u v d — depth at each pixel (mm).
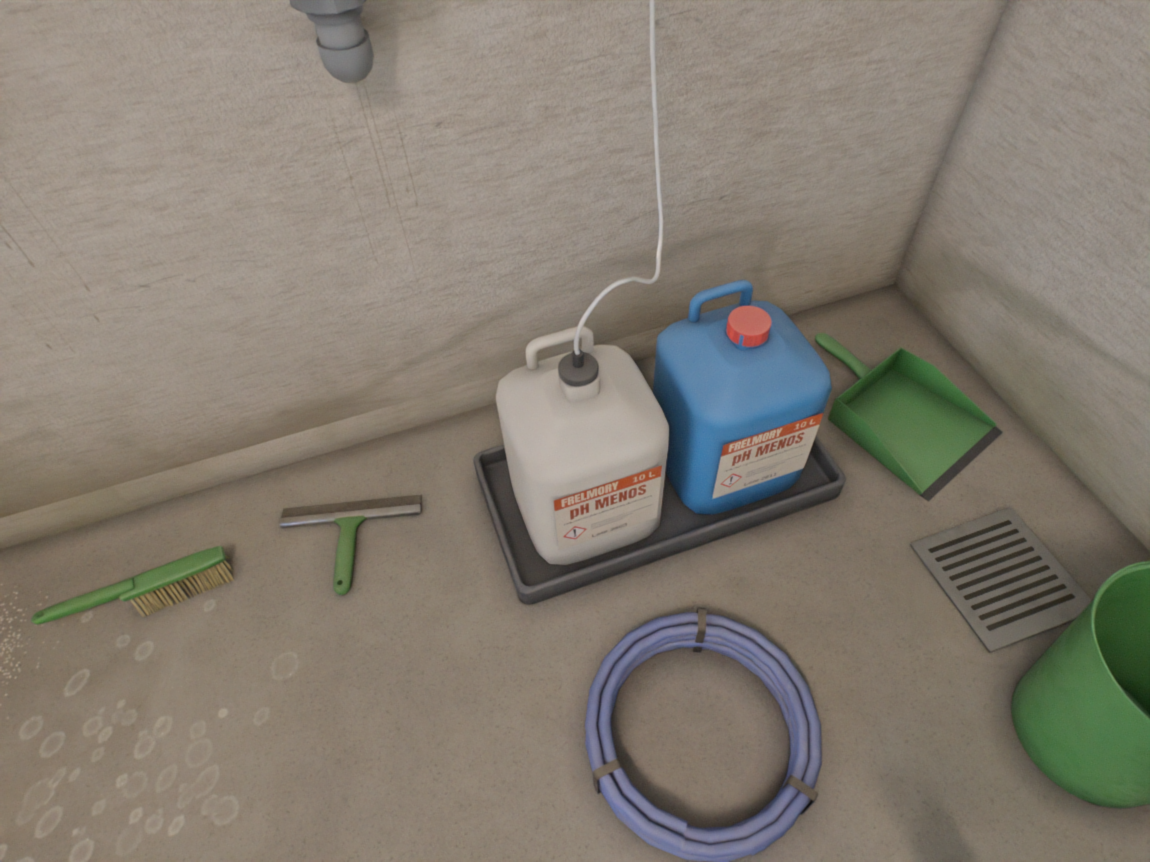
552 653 1188
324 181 1035
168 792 1089
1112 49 1076
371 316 1236
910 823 1028
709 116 1172
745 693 1139
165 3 825
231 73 897
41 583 1300
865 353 1547
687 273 1417
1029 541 1271
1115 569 1240
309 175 1022
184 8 834
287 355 1237
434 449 1440
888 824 1028
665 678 1157
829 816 1036
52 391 1139
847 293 1637
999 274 1380
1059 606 1201
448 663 1185
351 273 1161
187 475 1365
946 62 1256
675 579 1257
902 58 1218
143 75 869
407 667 1184
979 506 1320
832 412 1426
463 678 1169
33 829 1068
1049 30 1156
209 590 1279
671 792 1061
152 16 830
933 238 1512
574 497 1094
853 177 1379
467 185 1115
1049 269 1277
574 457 1055
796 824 1031
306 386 1302
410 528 1336
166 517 1371
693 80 1115
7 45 808
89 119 884
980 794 1046
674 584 1251
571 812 1050
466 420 1481
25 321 1042
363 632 1222
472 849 1028
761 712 1122
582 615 1224
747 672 1158
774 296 1558
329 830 1049
